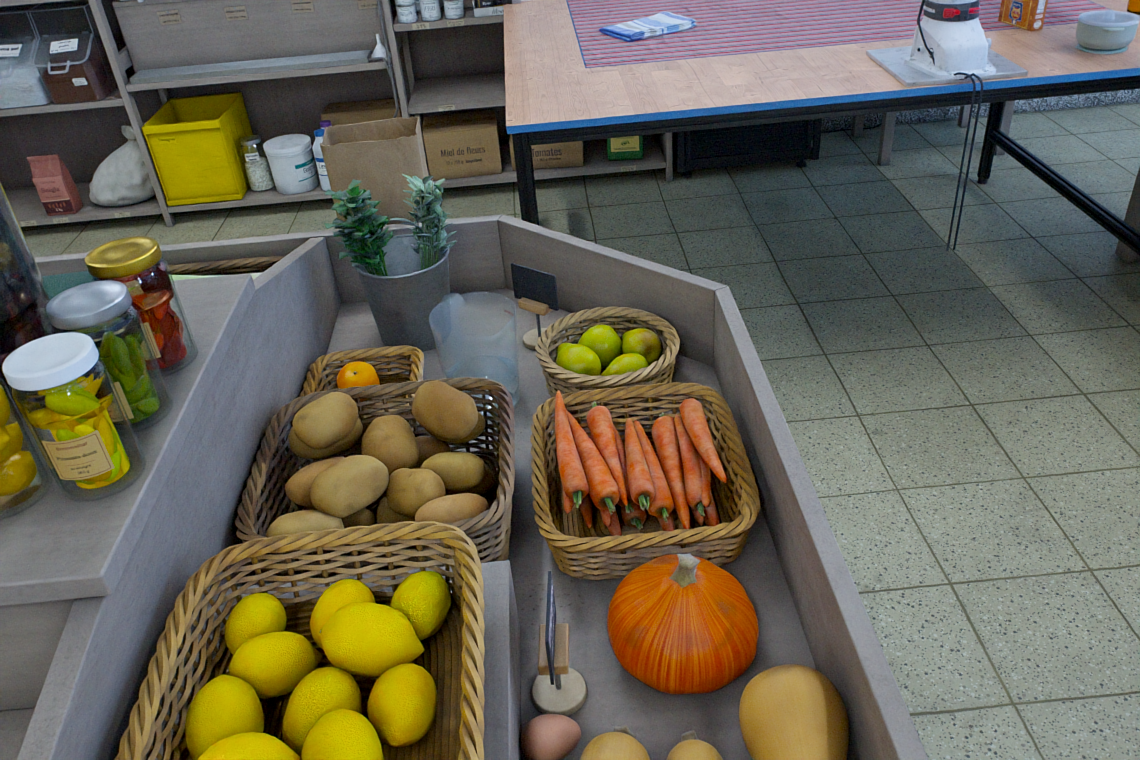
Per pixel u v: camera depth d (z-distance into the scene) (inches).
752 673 36.00
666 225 137.11
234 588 34.06
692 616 33.86
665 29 103.67
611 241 133.95
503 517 39.04
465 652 29.11
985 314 110.40
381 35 140.22
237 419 41.36
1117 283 114.18
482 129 145.57
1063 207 132.72
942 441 91.49
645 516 42.22
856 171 148.81
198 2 136.00
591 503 43.03
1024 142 153.92
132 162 145.99
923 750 27.22
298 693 28.87
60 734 25.45
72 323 31.12
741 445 43.19
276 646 30.63
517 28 111.41
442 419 42.64
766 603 38.86
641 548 38.60
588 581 40.60
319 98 155.03
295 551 37.45
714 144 146.53
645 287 54.45
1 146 156.10
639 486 40.40
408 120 63.29
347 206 53.53
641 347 51.50
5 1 129.67
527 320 59.77
